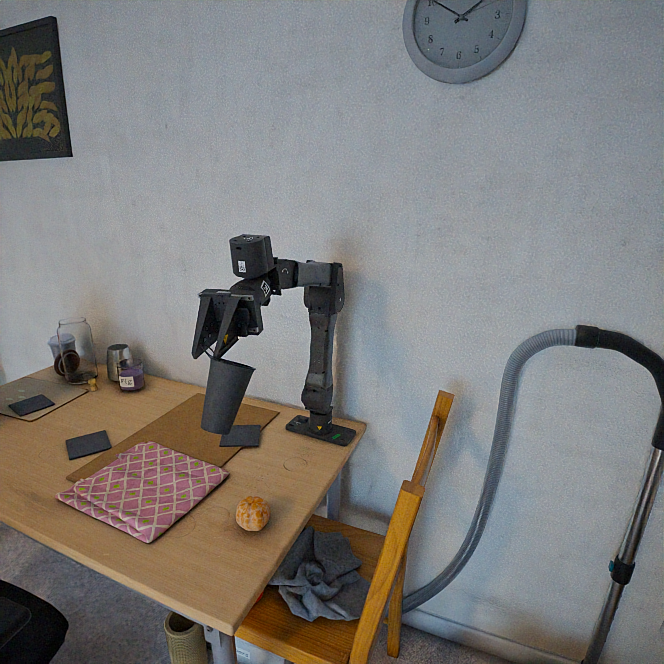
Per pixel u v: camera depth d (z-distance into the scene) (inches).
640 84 31.30
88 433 45.55
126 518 32.93
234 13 41.72
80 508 34.24
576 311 37.83
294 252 46.96
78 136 54.04
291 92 41.94
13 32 52.34
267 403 52.91
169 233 52.80
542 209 36.55
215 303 27.31
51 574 61.73
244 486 38.10
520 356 39.36
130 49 47.43
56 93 52.41
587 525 43.06
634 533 38.89
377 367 47.14
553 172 35.41
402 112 38.61
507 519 46.39
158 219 52.84
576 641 47.45
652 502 37.72
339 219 43.91
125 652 51.35
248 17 41.32
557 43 32.59
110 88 50.00
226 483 38.43
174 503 34.97
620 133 32.76
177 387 56.60
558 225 36.43
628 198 33.83
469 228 39.34
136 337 60.40
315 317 42.08
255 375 54.03
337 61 39.42
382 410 48.47
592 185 34.57
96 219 56.91
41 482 37.64
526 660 50.22
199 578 28.79
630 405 38.26
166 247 53.62
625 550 39.72
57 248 61.61
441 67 35.05
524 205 37.01
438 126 37.81
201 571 29.34
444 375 44.43
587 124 33.45
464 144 37.43
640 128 32.14
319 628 37.35
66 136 54.05
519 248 38.18
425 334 43.94
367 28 37.59
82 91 51.74
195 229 51.12
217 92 44.93
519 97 34.74
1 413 48.62
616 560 40.54
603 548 43.08
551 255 37.33
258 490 37.63
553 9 32.00
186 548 31.24
